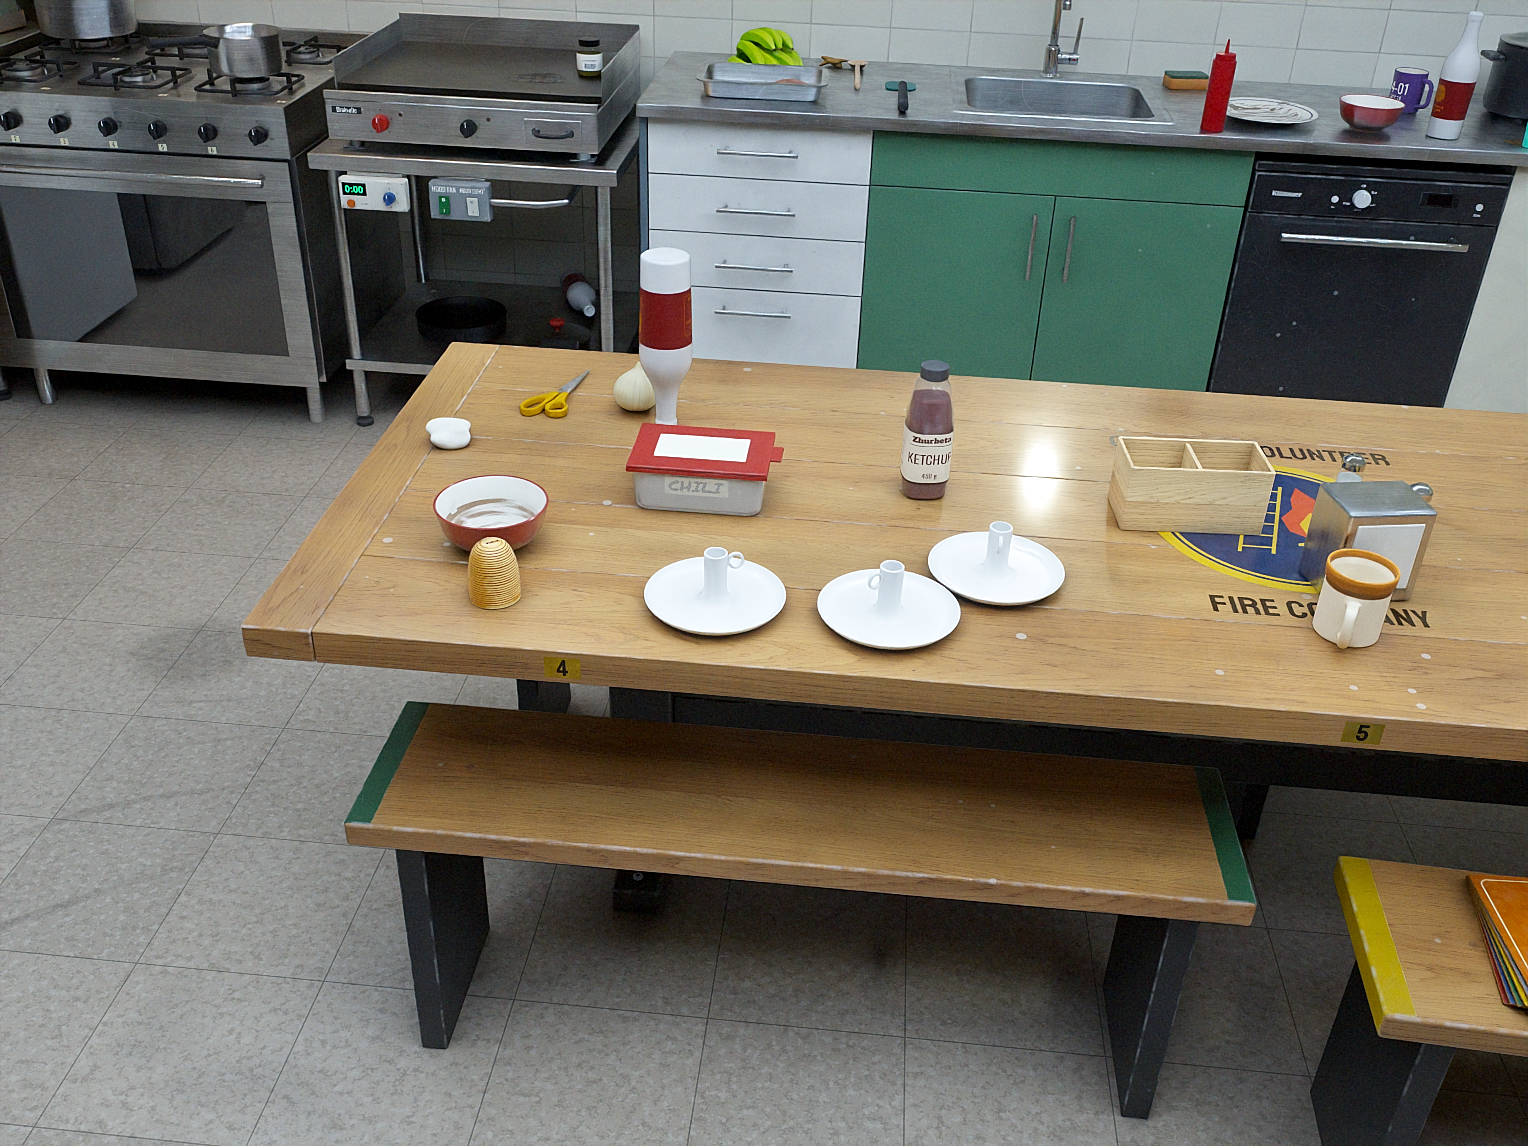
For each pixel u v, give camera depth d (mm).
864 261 3691
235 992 2201
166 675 2903
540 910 2372
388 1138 1987
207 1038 2125
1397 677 1710
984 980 2272
